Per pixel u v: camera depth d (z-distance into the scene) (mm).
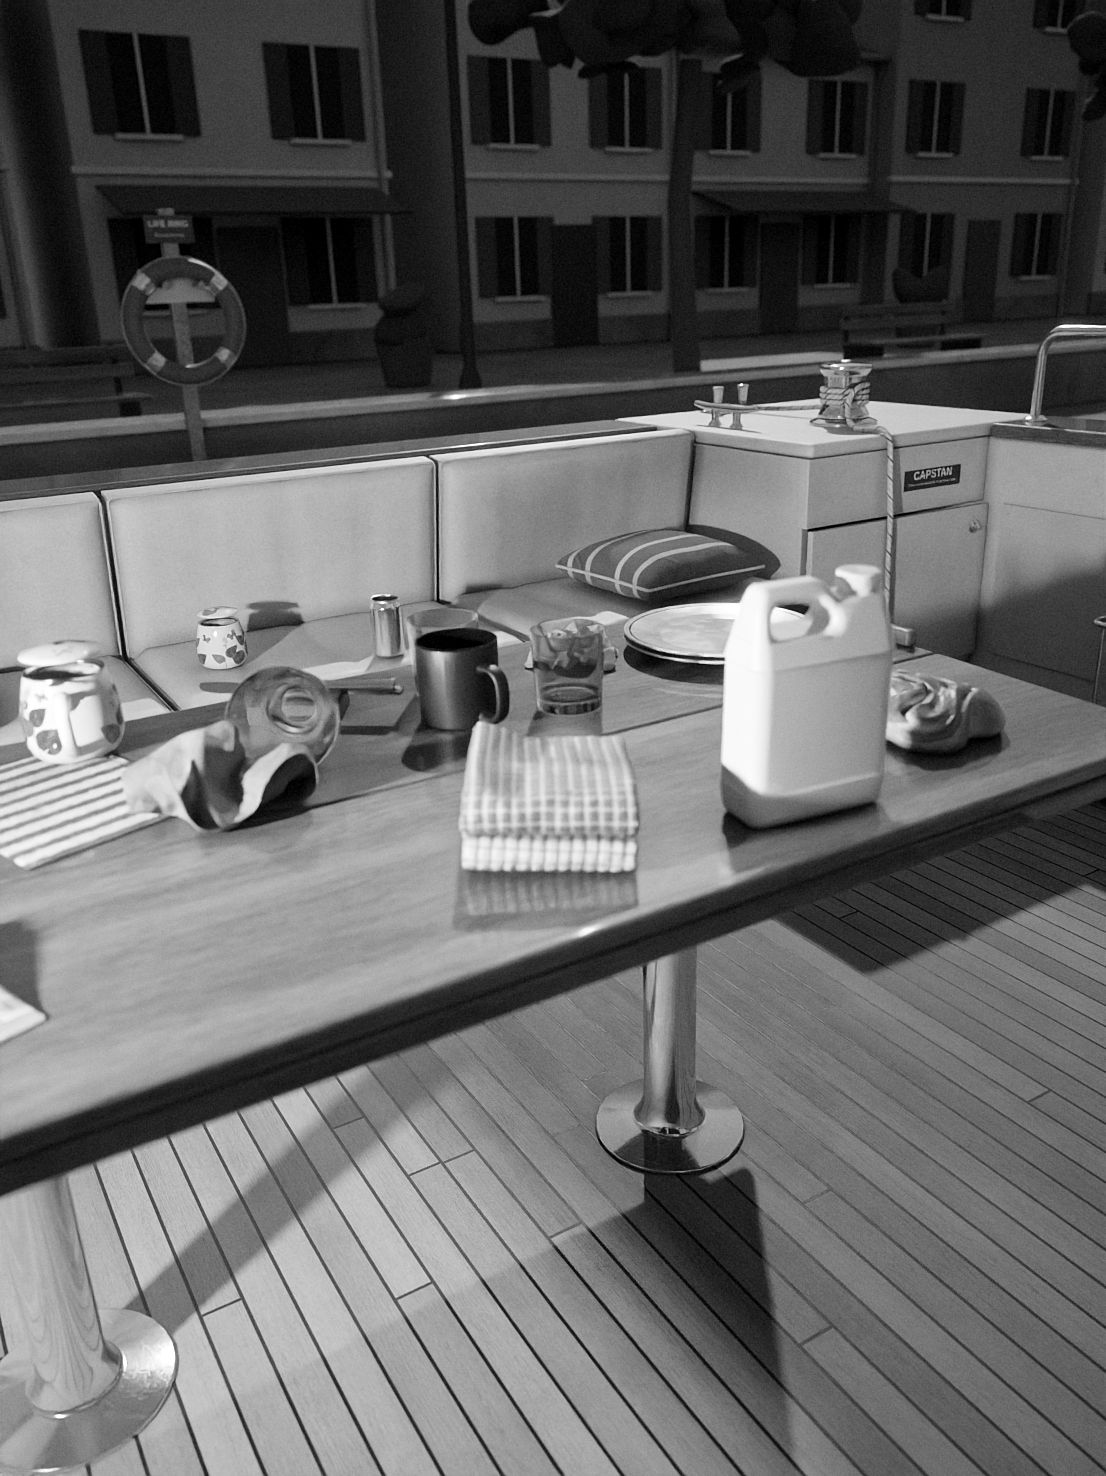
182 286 6524
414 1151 1734
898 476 2968
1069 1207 1588
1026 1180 1637
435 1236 1577
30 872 1004
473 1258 1539
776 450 2893
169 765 1104
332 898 950
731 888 914
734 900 918
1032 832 2648
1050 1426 1288
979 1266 1499
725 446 3062
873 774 1069
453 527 2851
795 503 2874
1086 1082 1830
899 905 2362
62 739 1176
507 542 2944
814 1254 1526
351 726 1316
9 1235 1253
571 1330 1428
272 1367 1393
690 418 3409
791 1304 1453
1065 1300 1445
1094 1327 1407
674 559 2744
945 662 1462
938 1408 1313
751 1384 1350
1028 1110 1774
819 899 970
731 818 1069
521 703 1370
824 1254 1526
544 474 2913
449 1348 1410
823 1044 1943
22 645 2441
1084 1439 1273
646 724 1296
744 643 998
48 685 1169
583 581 2899
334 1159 1724
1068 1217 1571
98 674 1219
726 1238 1557
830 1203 1609
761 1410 1318
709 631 1561
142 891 968
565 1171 1685
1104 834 2627
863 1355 1381
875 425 2931
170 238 6435
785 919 2326
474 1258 1539
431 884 968
